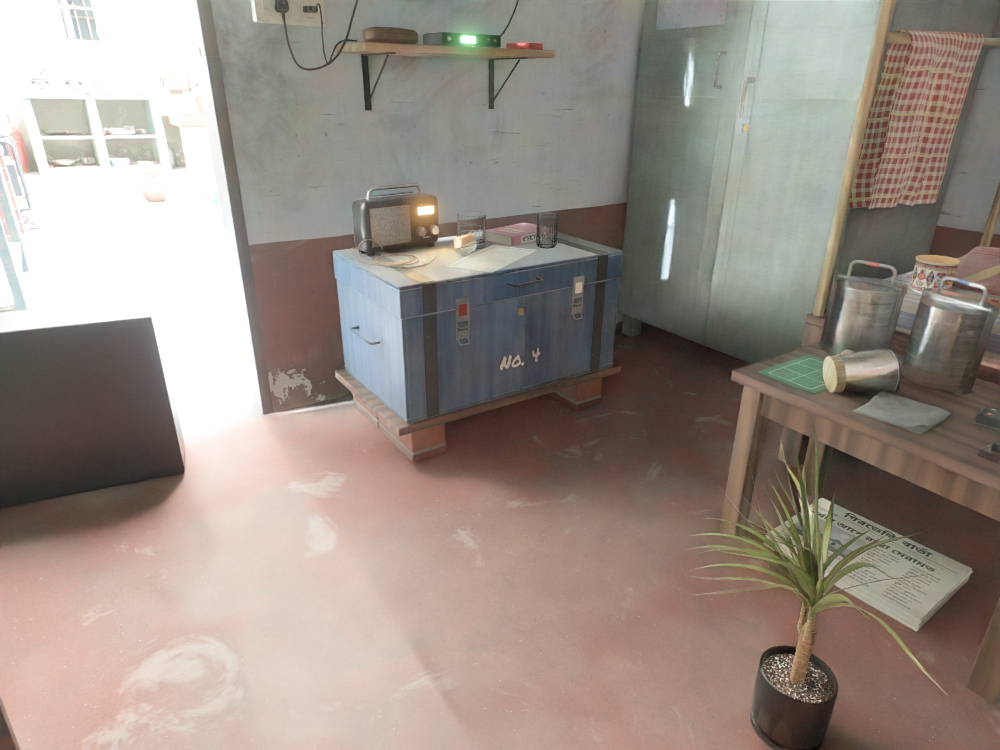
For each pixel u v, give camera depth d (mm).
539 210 2478
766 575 1463
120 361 1642
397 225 1926
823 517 1614
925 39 1537
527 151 2361
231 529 1595
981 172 2148
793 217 2071
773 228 2136
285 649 1261
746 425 1471
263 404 2125
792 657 1115
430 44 1923
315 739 1091
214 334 2819
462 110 2169
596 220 2652
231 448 1945
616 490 1760
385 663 1231
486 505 1691
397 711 1139
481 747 1079
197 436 2010
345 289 1966
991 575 1477
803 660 1047
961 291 1674
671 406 2226
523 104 2288
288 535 1574
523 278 1843
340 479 1797
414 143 2115
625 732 1107
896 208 2081
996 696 1163
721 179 2255
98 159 7582
